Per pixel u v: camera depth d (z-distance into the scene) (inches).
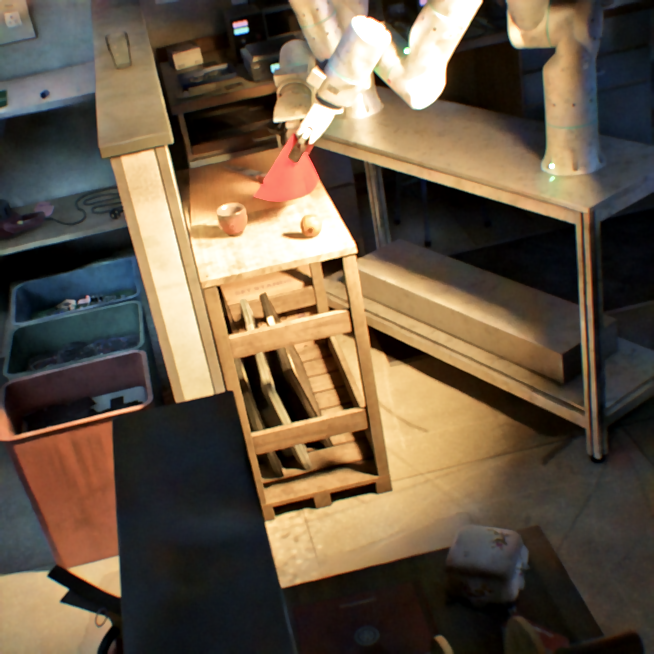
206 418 53.20
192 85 154.75
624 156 107.96
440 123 125.03
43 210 173.35
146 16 167.21
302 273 140.38
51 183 177.30
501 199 108.74
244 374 114.50
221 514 46.58
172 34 169.07
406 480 117.69
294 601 57.32
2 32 163.11
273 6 165.44
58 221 165.45
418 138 122.21
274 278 140.59
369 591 55.87
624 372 117.44
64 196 178.02
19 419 116.50
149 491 48.91
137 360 116.37
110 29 128.64
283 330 105.61
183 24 168.61
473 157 114.64
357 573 58.29
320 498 115.52
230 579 42.97
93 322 126.78
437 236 167.30
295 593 57.82
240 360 115.68
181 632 40.94
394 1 171.04
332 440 122.44
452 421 125.43
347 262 102.95
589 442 113.57
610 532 105.27
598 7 99.95
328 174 157.79
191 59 164.62
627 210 163.35
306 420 111.57
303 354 139.68
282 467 119.77
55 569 56.28
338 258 166.66
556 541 105.53
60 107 171.75
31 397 116.33
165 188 95.00
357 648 52.69
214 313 103.36
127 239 183.82
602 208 100.94
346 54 96.99
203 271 103.20
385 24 100.03
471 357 125.56
